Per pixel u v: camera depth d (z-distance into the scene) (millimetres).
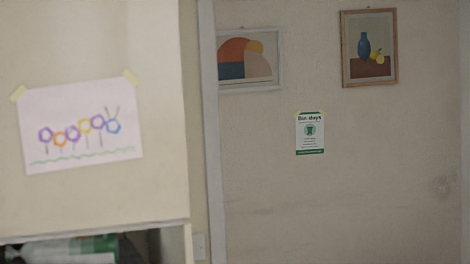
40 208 2549
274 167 5036
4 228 2531
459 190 5338
